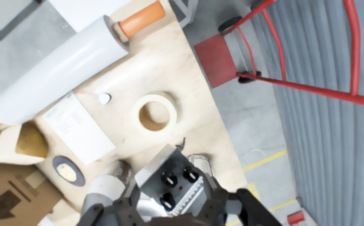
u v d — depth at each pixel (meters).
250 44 1.116
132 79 0.348
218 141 0.398
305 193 1.399
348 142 0.678
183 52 0.328
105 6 0.353
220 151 0.409
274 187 1.594
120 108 0.372
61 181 0.462
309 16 0.610
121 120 0.382
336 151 0.786
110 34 0.237
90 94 0.361
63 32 1.093
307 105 0.895
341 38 0.515
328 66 0.629
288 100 1.094
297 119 1.076
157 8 0.247
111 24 0.260
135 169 0.433
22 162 0.377
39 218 0.382
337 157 0.794
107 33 0.235
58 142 0.410
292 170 1.471
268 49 1.060
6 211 0.324
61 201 0.496
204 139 0.397
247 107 1.283
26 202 0.373
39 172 0.442
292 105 1.062
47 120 0.382
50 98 0.299
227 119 1.321
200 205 0.157
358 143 0.621
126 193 0.122
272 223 0.074
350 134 0.651
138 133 0.393
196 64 0.336
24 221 0.347
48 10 1.037
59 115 0.376
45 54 1.148
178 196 0.147
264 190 1.607
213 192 0.115
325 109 0.760
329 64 0.620
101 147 0.406
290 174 1.532
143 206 0.330
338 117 0.691
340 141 0.736
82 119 0.379
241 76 1.150
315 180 1.123
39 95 0.279
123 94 0.360
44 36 1.101
